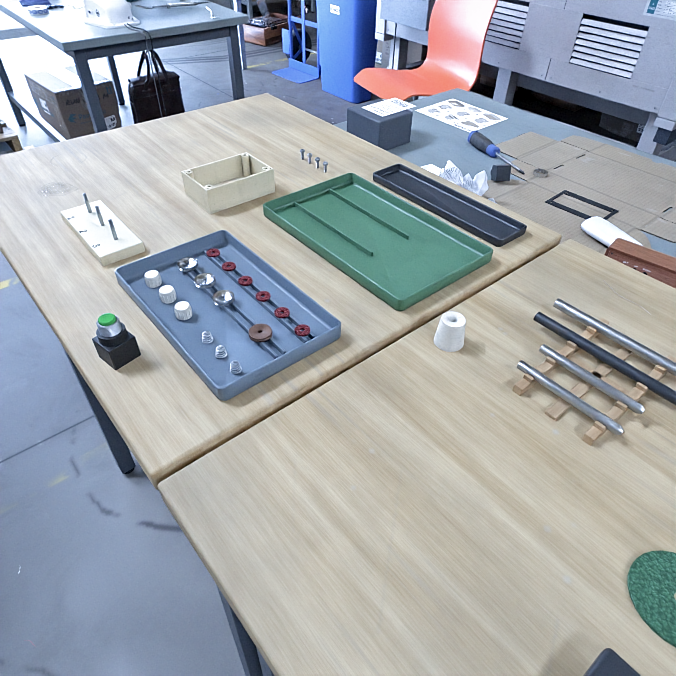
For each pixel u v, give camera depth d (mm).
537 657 370
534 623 386
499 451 496
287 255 731
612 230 969
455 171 1093
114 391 542
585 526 442
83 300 650
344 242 752
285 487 464
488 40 2736
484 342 607
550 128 1407
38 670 1143
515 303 661
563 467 485
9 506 1422
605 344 608
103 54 1976
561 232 1013
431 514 447
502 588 404
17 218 788
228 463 481
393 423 518
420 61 3551
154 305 641
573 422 523
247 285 662
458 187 890
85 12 2053
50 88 2968
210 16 2180
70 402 1689
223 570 410
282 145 1004
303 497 457
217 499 454
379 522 441
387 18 3037
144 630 1203
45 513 1408
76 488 1464
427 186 884
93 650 1172
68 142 993
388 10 3008
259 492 460
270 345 592
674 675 364
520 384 546
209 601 1251
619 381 566
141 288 665
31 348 1867
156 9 2250
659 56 2192
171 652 1171
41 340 1898
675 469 486
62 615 1224
